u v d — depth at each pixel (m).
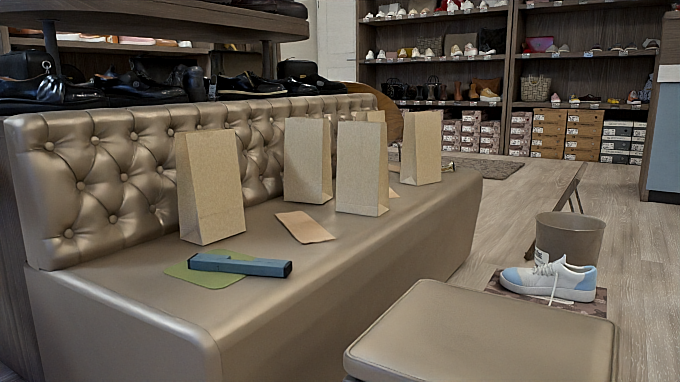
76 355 0.871
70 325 0.858
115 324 0.763
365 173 1.192
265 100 1.404
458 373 0.578
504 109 4.486
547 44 4.443
